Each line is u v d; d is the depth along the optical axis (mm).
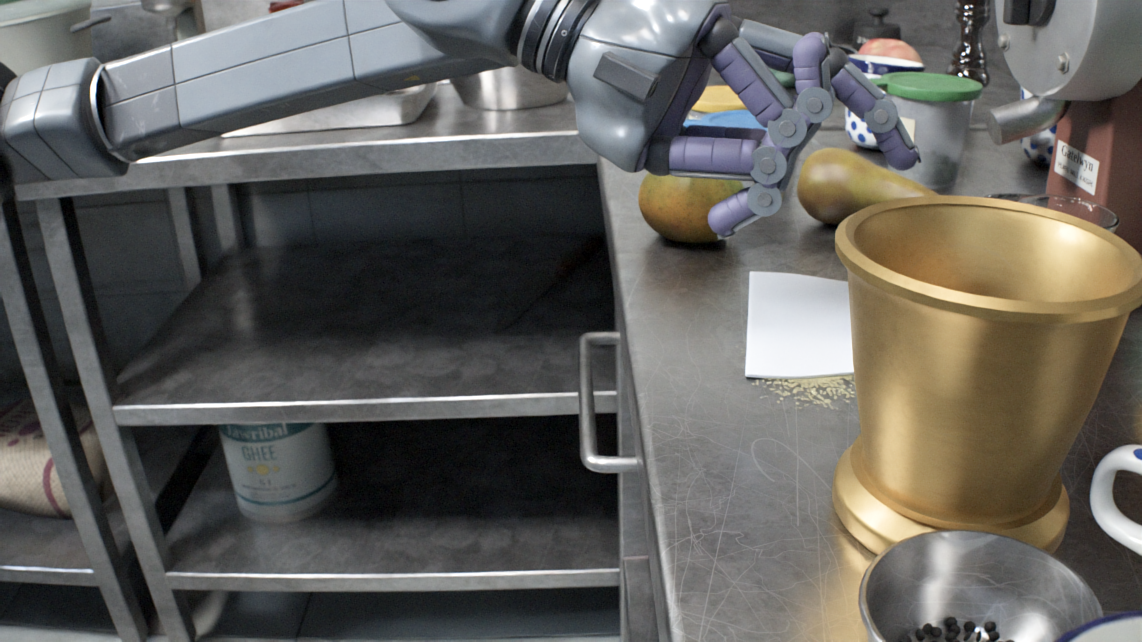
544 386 1225
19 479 1406
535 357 1302
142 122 607
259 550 1390
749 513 393
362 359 1315
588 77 493
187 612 1400
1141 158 565
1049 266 366
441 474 1574
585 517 1453
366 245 1750
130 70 607
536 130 1048
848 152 699
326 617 1532
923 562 319
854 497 374
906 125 792
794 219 741
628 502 1169
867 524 362
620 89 474
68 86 600
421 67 585
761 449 438
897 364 325
